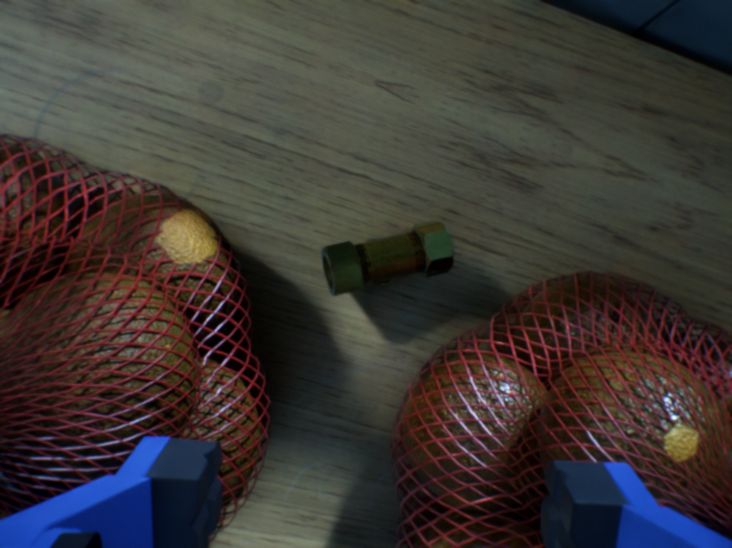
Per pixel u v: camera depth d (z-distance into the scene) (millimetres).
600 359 269
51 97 335
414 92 374
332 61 366
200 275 271
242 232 347
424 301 363
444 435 291
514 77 387
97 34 342
